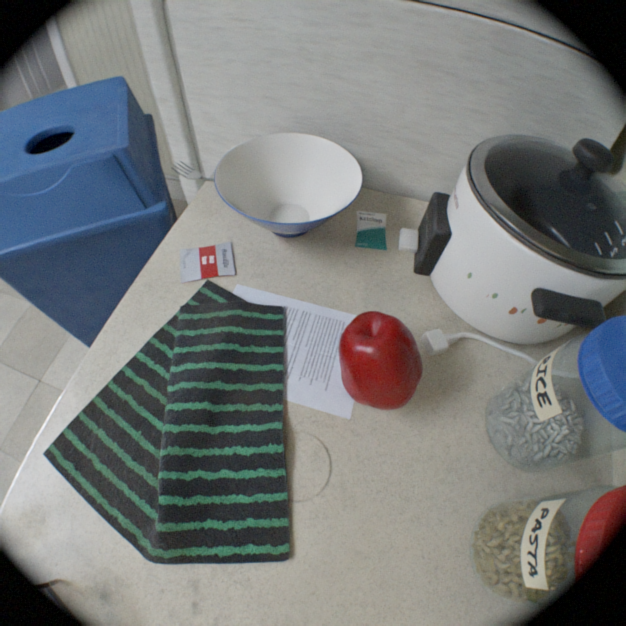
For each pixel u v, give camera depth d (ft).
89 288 3.129
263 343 1.253
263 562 0.887
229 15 1.295
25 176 2.106
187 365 1.164
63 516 0.929
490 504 0.988
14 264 2.553
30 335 4.515
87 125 2.639
